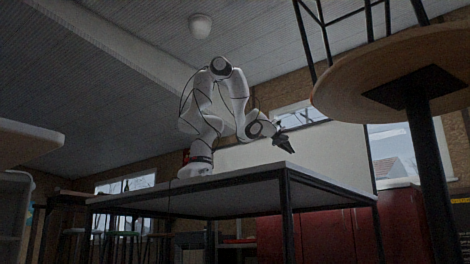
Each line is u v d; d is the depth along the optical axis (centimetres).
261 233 275.4
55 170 560.1
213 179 148.0
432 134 106.1
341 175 229.2
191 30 269.8
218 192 176.8
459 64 100.1
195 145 178.4
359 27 286.6
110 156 480.6
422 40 88.7
